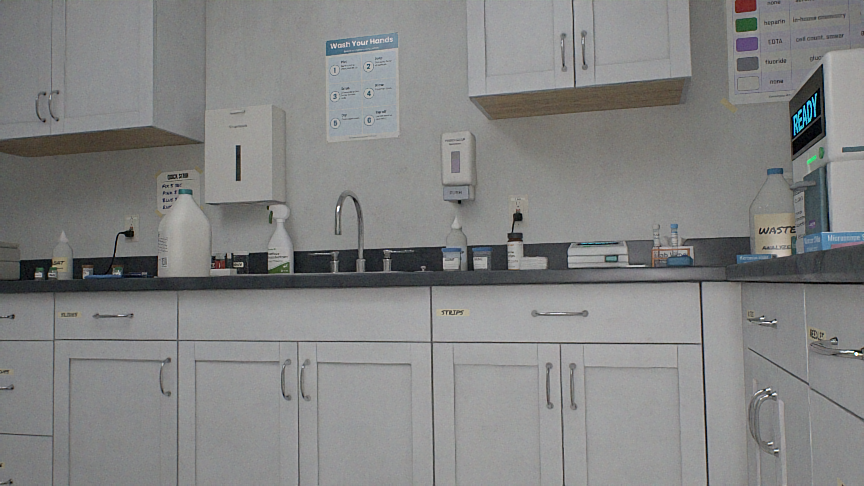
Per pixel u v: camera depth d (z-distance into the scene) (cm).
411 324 194.3
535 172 247.1
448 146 246.5
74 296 225.9
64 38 265.9
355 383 199.0
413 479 192.2
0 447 231.4
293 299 204.5
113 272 277.6
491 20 221.0
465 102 255.3
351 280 196.0
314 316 202.5
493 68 220.2
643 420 177.2
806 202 141.1
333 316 200.8
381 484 195.5
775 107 226.7
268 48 278.5
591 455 180.3
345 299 200.1
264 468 205.6
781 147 225.7
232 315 209.8
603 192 240.4
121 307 220.8
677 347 175.0
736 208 228.6
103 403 222.0
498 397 187.6
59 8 267.0
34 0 271.5
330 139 269.2
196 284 209.7
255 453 206.6
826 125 129.4
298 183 272.3
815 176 133.5
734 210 228.7
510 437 186.2
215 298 211.7
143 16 256.3
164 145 287.7
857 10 221.2
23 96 270.9
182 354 214.0
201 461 211.5
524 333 185.6
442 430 190.6
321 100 271.2
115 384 221.1
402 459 194.2
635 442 177.5
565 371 182.3
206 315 212.3
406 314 194.8
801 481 115.3
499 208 250.1
